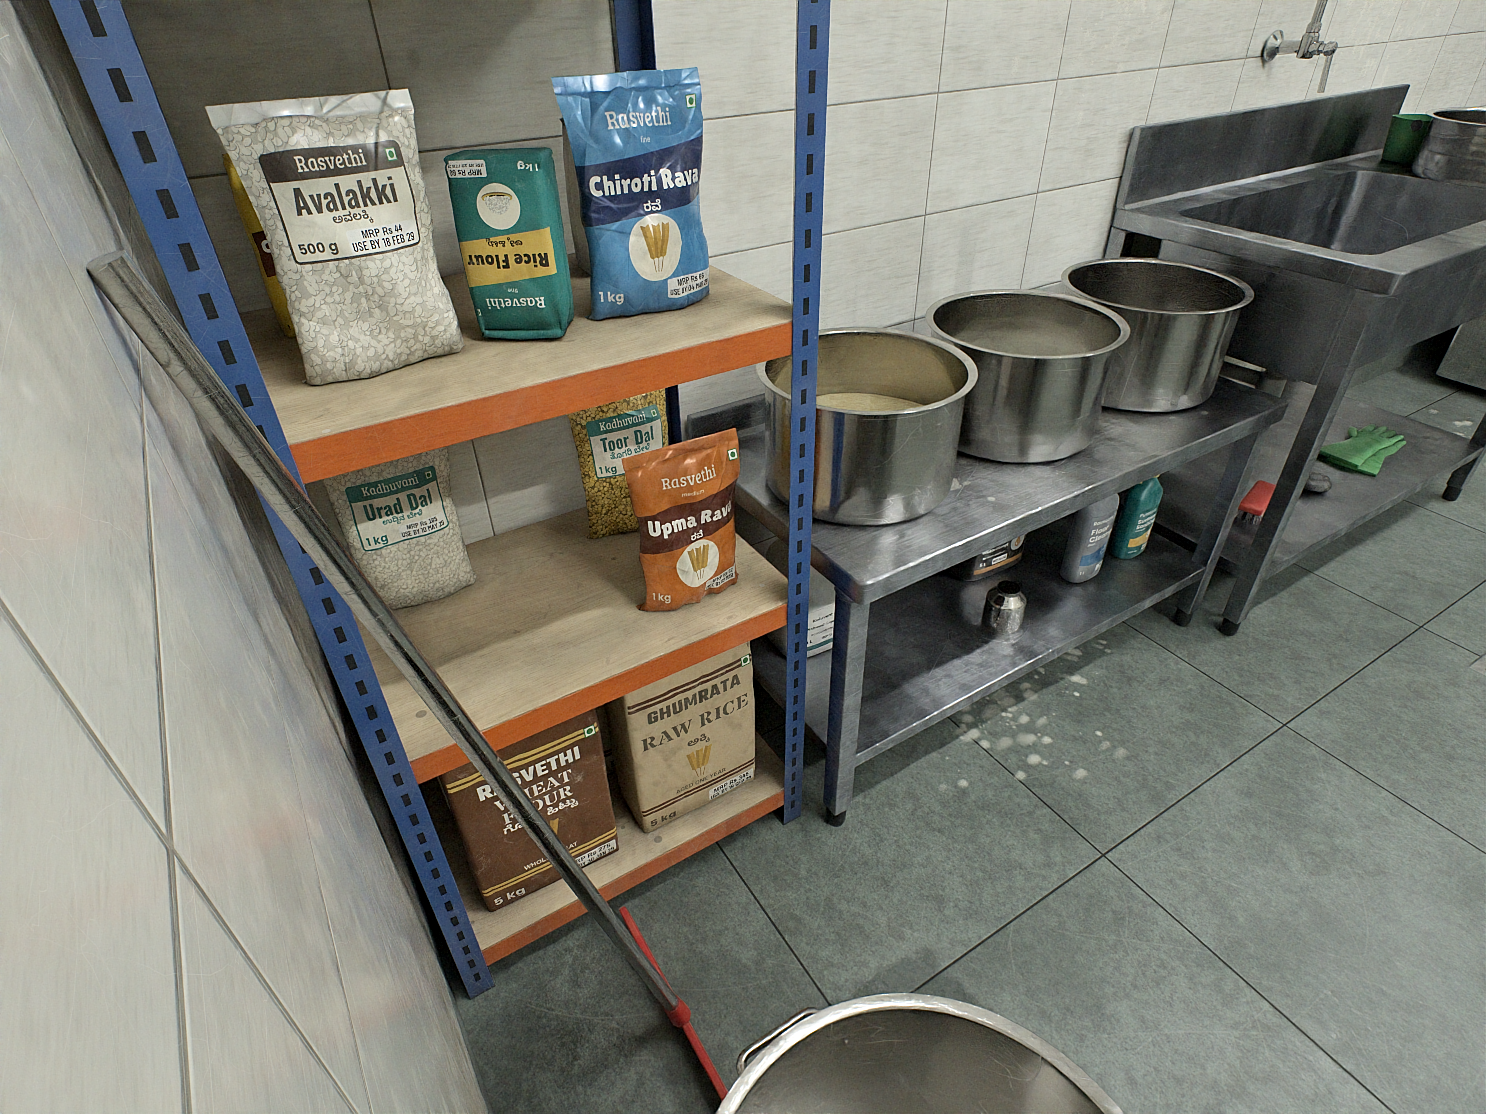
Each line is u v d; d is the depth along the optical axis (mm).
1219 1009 1236
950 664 1592
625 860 1346
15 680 163
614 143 862
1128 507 1788
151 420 455
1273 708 1726
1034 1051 753
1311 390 2557
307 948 340
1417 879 1403
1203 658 1852
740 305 1007
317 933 374
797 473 1086
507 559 1310
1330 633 1912
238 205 865
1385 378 3044
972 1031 785
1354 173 2062
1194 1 1638
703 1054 1150
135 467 361
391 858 1052
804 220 902
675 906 1387
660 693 1228
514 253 866
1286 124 1954
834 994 1264
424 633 1168
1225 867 1428
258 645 546
